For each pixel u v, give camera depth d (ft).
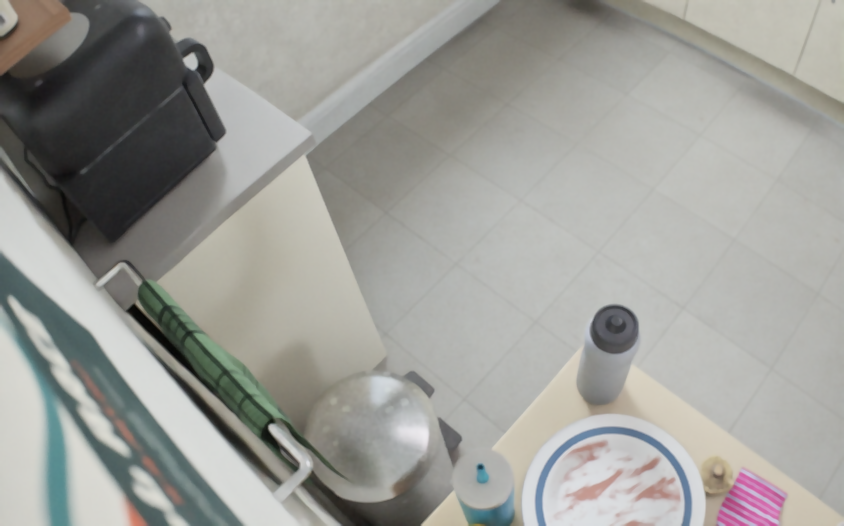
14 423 0.597
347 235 7.034
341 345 5.492
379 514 4.580
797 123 7.249
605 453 3.126
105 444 0.875
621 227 6.744
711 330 6.051
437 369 6.146
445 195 7.177
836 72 6.516
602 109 7.610
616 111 7.575
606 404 3.308
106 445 0.876
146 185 3.481
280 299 4.479
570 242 6.713
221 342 4.232
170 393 2.247
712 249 6.500
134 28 2.979
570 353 6.092
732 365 5.847
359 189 7.341
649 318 6.187
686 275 6.380
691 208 6.779
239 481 1.903
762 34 6.922
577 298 6.378
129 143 3.243
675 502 2.940
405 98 8.009
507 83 7.974
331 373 5.632
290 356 4.979
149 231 3.564
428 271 6.704
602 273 6.491
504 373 6.058
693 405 5.699
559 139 7.431
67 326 1.368
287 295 4.517
